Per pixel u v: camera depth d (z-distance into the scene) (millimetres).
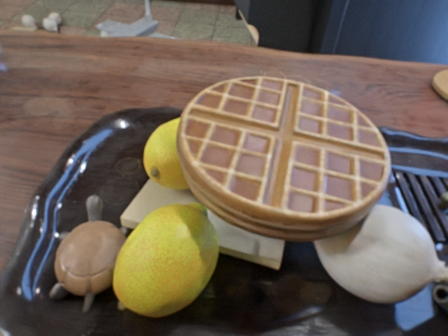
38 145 507
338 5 1209
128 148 448
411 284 270
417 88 717
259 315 301
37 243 324
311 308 309
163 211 281
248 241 333
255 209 240
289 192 252
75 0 3081
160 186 382
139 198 363
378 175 277
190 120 297
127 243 274
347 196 259
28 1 2985
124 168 421
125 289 259
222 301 308
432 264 277
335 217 243
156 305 257
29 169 471
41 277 310
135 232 276
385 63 792
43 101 589
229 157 272
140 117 485
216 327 291
